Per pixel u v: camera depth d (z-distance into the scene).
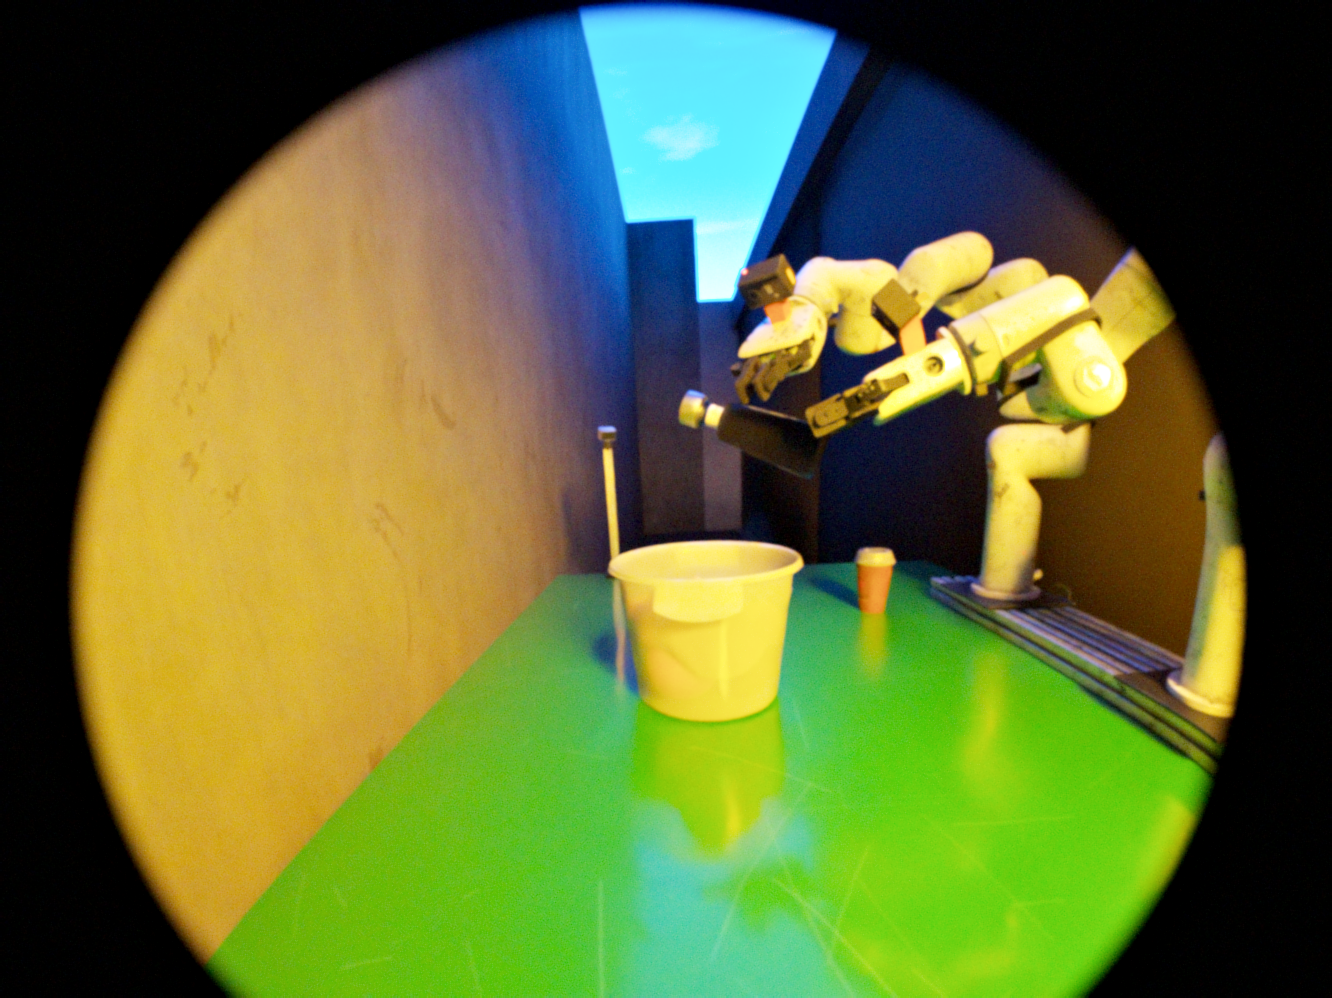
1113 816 0.404
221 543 0.487
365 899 0.376
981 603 0.886
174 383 0.417
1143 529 0.940
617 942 0.340
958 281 0.758
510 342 1.493
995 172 1.246
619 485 4.370
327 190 0.624
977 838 0.408
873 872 0.386
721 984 0.305
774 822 0.453
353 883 0.393
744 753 0.563
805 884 0.381
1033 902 0.335
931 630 0.900
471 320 1.189
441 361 1.028
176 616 0.428
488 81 1.221
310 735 0.612
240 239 0.477
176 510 0.430
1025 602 0.876
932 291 0.751
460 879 0.400
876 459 2.426
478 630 1.191
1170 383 0.815
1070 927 0.306
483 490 1.255
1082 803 0.429
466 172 1.126
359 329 0.735
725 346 6.752
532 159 1.727
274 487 0.567
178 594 0.431
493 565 1.306
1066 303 0.438
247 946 0.319
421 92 0.852
